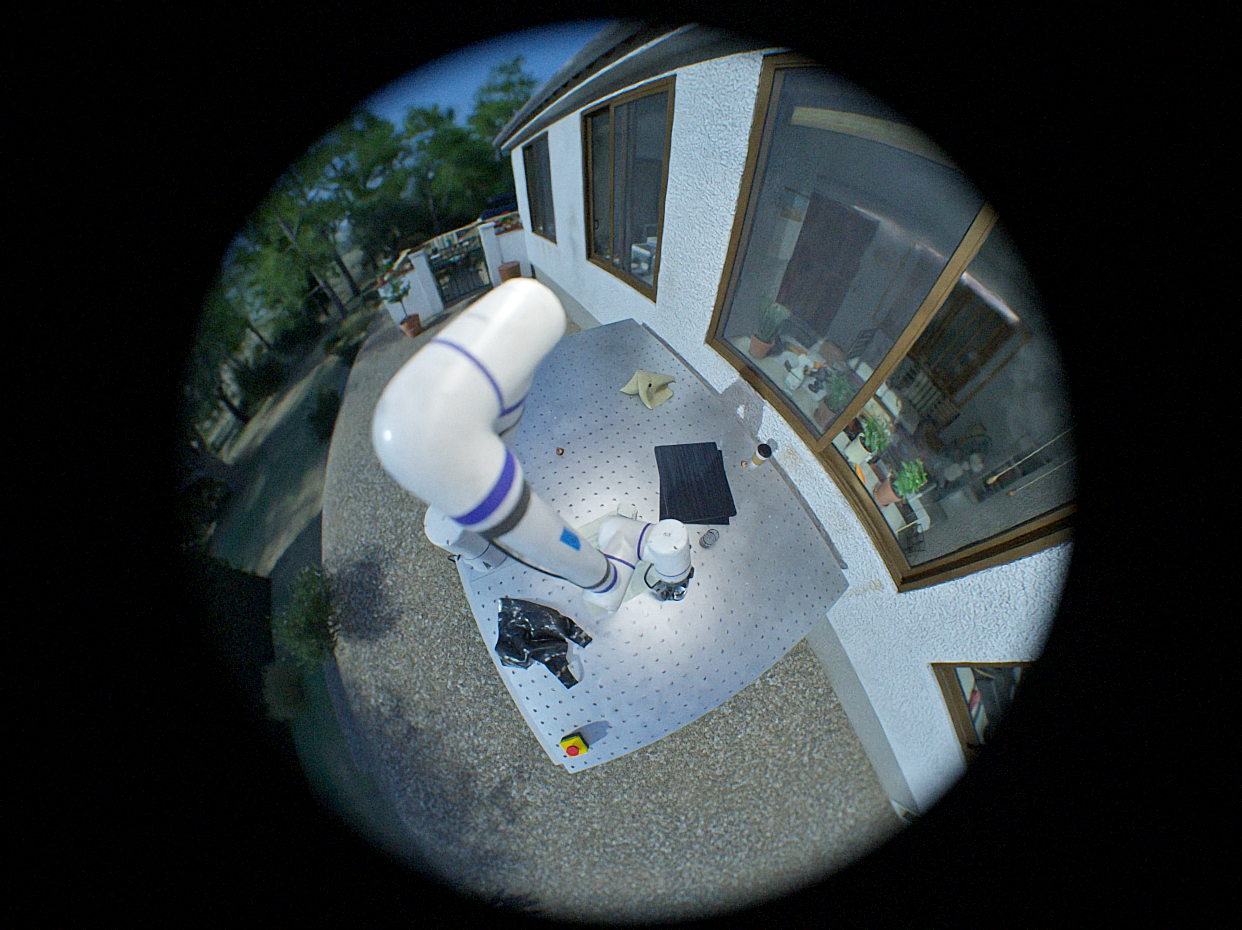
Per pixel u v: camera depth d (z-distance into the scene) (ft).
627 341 4.856
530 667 2.369
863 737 2.709
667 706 2.182
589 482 3.469
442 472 0.703
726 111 1.119
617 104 1.849
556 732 1.989
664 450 3.632
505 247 10.015
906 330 1.362
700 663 2.423
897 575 2.277
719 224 2.524
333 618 3.935
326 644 3.107
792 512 3.271
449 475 0.724
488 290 11.777
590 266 6.277
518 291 0.843
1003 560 0.806
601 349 4.722
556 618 2.562
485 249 9.518
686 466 3.523
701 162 1.943
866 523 2.652
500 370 0.799
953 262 0.637
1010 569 0.715
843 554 3.135
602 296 6.623
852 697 3.139
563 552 1.365
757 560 2.979
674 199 2.775
